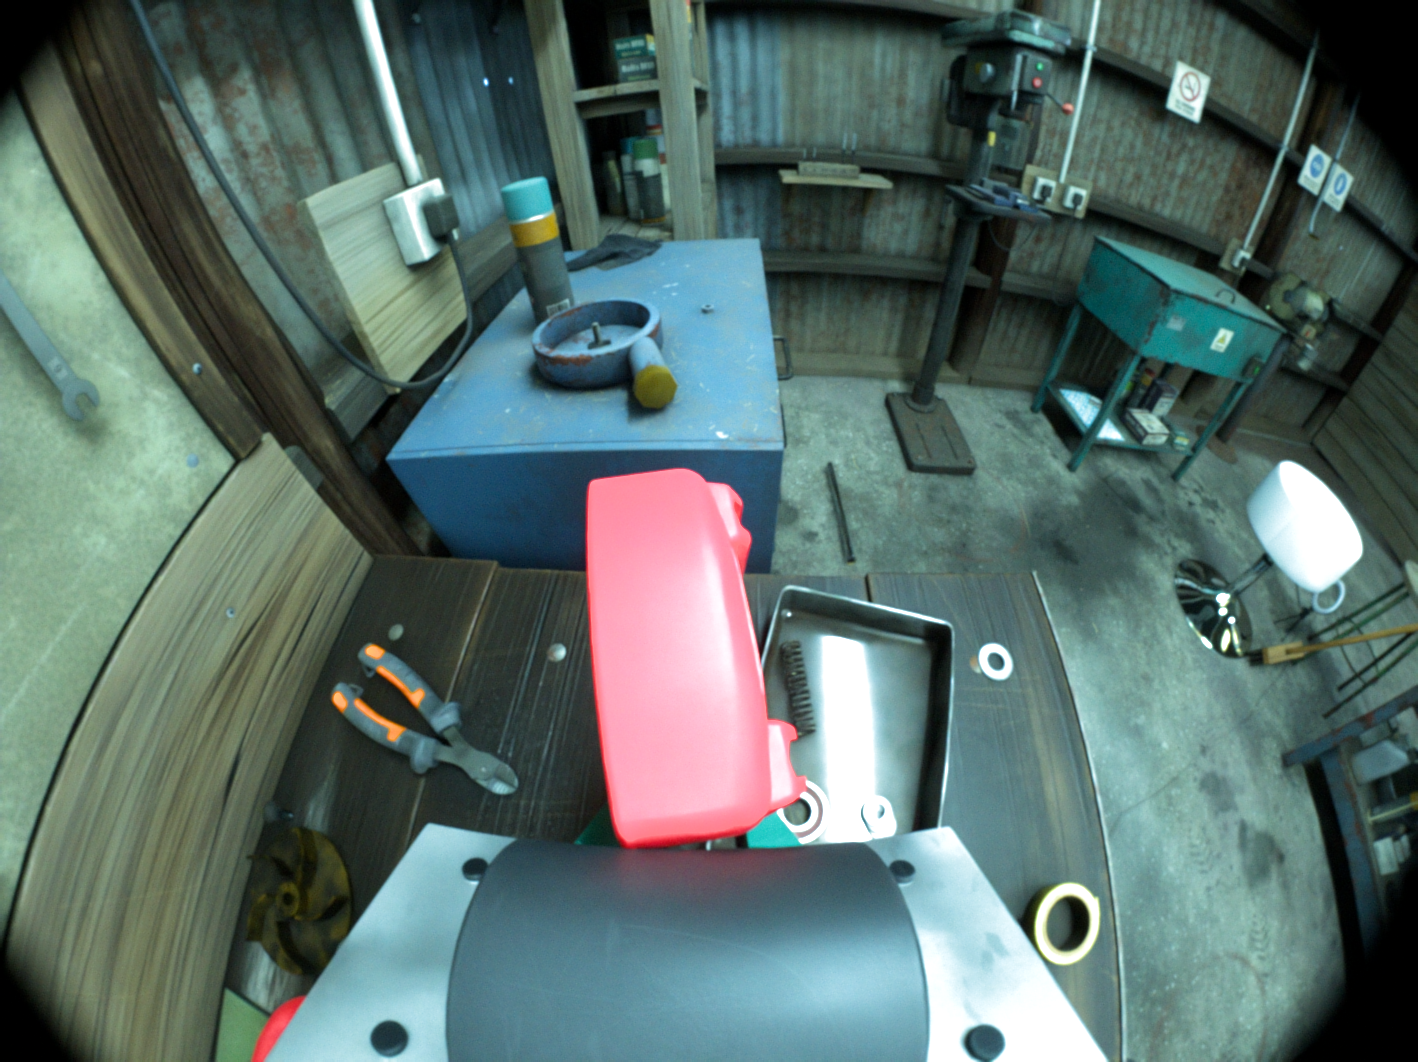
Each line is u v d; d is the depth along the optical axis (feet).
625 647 0.268
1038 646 1.040
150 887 0.466
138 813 0.501
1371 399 3.291
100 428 0.498
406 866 0.245
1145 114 3.028
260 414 1.038
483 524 1.812
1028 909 0.643
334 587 1.243
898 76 3.783
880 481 5.403
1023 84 2.276
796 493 5.384
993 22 2.121
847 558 4.611
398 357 1.516
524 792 0.947
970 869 0.241
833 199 5.204
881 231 5.436
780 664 1.097
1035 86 2.239
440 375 1.634
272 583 0.998
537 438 1.511
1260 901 1.591
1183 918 1.864
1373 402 3.249
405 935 0.190
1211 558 4.037
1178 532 4.385
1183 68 2.120
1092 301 4.303
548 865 0.199
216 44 0.652
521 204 1.566
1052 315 5.825
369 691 1.125
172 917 0.488
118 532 0.557
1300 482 2.252
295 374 1.129
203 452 0.774
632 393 1.628
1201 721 2.889
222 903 0.638
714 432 1.443
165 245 0.615
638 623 0.275
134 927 0.385
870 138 4.477
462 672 1.155
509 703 1.093
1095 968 0.522
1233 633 3.256
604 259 2.687
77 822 0.353
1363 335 3.212
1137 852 2.384
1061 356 5.267
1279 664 2.910
